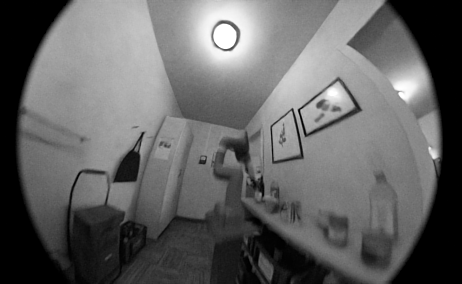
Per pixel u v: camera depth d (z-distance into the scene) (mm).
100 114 436
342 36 276
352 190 277
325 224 275
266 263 340
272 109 1253
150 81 906
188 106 1897
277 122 1082
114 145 620
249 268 598
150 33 581
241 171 430
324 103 507
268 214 527
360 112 282
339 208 310
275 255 440
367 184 215
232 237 259
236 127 2532
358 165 276
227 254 273
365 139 257
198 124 2412
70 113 210
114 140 614
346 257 90
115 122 596
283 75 1029
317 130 553
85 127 332
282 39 651
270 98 1350
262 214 527
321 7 270
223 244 284
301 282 174
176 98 1680
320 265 215
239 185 401
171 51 855
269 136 1229
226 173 430
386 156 155
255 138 1922
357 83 277
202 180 1967
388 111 146
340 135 395
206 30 664
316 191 480
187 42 773
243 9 471
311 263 244
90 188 368
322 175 469
